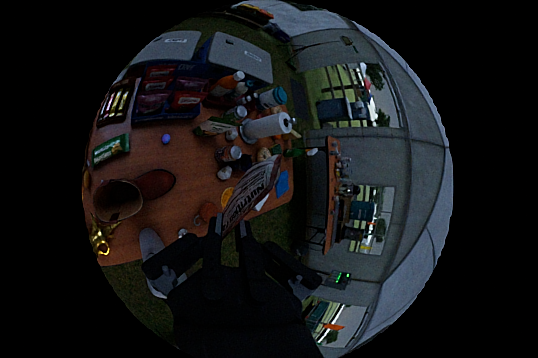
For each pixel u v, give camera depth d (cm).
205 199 61.8
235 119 60.0
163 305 85.4
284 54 222.3
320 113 333.7
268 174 16.1
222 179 68.1
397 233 182.9
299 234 291.1
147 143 39.6
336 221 223.0
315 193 290.8
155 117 36.9
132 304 45.7
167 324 75.4
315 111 328.9
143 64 27.8
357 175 230.0
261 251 11.9
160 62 24.0
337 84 583.7
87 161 12.9
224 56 60.8
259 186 14.9
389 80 134.5
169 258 7.5
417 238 149.0
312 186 292.7
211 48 52.4
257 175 18.7
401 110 143.2
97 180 21.5
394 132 166.6
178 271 8.4
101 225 20.3
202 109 55.7
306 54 226.3
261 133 68.6
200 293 6.2
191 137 54.1
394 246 186.3
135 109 31.5
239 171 68.9
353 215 202.8
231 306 6.0
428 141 113.5
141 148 37.9
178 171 51.4
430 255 70.6
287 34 214.1
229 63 64.8
